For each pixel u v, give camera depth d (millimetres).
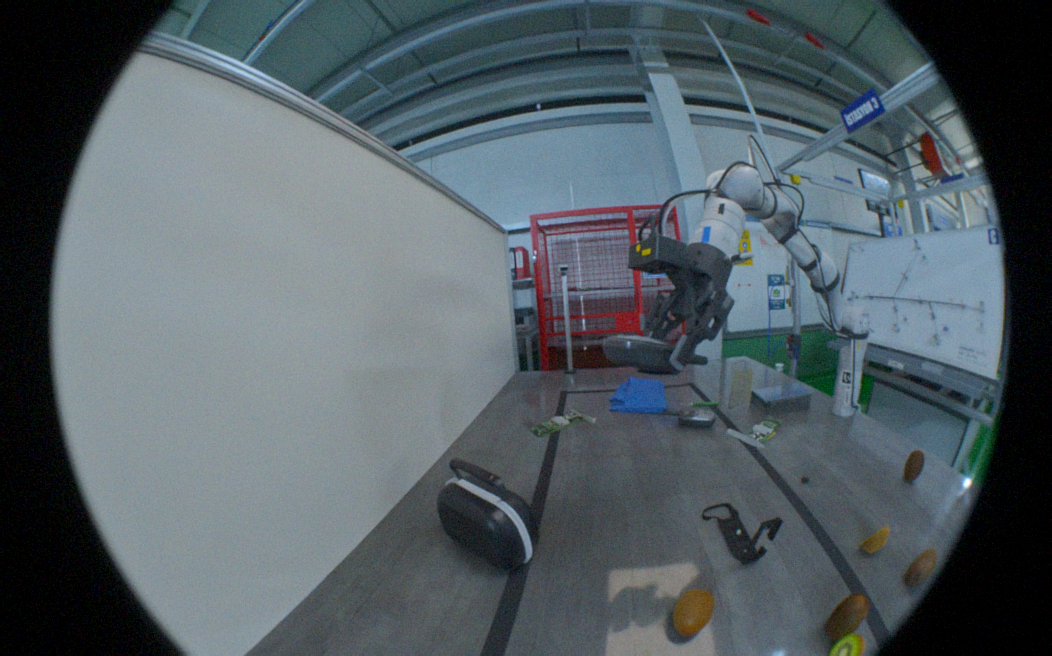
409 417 549
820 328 2317
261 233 232
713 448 529
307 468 274
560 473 555
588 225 2877
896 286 491
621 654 136
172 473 74
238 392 195
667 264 281
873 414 726
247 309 218
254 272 227
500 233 1329
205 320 157
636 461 556
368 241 455
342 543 284
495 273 1222
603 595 236
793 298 1322
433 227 700
